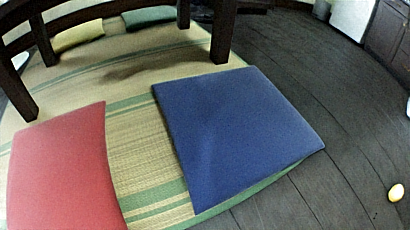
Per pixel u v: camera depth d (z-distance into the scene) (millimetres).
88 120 397
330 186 345
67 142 340
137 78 588
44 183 256
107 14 1104
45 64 627
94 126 388
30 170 265
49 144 325
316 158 406
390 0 648
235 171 335
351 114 537
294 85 624
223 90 491
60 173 284
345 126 491
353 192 322
